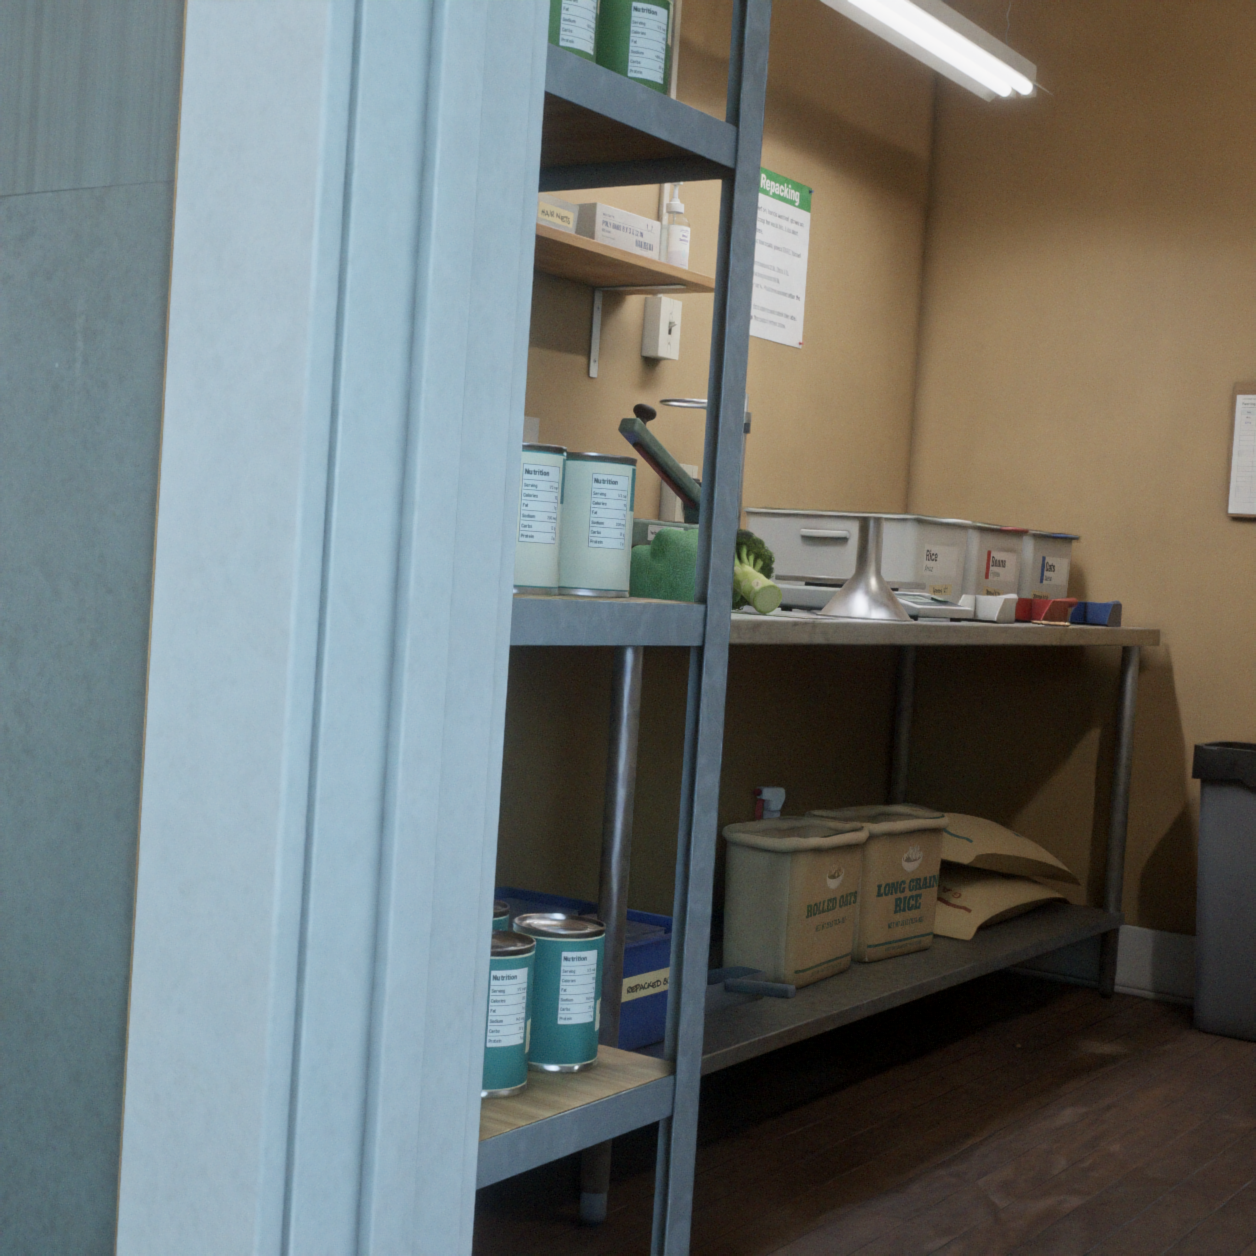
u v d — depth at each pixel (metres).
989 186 4.611
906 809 3.808
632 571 2.798
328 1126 0.980
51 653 1.074
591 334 3.549
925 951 3.715
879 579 3.270
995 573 4.050
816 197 4.231
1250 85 4.257
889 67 4.478
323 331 0.942
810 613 3.450
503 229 1.047
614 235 3.252
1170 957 4.322
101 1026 1.046
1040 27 4.541
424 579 0.996
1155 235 4.377
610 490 1.478
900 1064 3.609
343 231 0.950
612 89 1.341
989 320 4.608
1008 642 3.583
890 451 4.628
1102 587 4.440
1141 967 4.360
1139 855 4.383
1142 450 4.389
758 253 4.036
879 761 4.700
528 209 1.073
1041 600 4.019
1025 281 4.556
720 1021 3.027
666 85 1.492
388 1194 1.008
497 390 1.053
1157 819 4.360
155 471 1.026
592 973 1.500
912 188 4.625
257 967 0.951
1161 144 4.371
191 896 0.978
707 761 1.509
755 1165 2.935
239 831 0.959
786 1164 2.950
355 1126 0.998
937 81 4.693
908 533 3.712
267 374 0.951
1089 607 4.265
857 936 3.560
